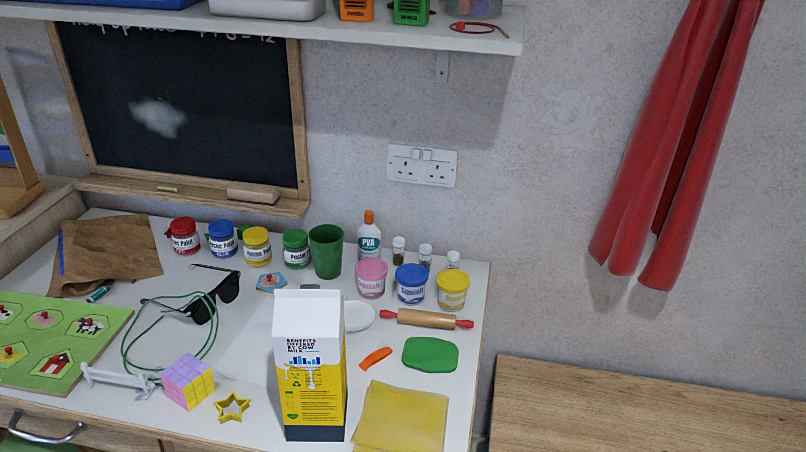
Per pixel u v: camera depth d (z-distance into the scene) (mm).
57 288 1145
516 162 1145
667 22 952
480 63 1054
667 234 1040
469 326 1064
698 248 1163
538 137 1107
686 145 1051
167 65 1177
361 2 847
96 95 1252
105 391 935
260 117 1198
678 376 1353
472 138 1136
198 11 902
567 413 1235
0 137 1388
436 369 982
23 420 1006
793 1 897
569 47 1006
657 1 938
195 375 896
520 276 1291
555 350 1387
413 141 1166
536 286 1297
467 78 1074
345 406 887
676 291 1228
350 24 850
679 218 1017
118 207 1430
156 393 935
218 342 1036
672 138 955
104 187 1305
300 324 751
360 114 1158
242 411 905
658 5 941
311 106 1171
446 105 1111
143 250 1262
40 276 1182
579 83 1036
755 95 984
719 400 1272
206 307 1069
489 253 1275
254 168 1270
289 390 801
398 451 833
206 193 1298
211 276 1196
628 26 968
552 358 1403
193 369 911
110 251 1232
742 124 1015
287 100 1164
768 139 1019
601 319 1309
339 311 759
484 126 1118
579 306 1302
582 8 968
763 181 1062
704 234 1144
